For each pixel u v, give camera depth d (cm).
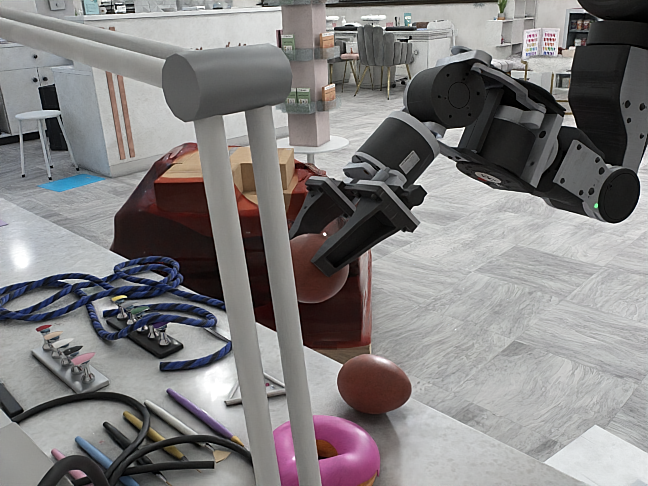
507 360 204.6
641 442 165.3
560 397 184.9
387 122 51.6
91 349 75.6
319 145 322.3
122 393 66.7
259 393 23.1
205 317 82.3
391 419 60.9
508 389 189.6
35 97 575.7
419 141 50.4
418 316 235.1
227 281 21.6
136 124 448.7
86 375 67.3
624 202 61.5
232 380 68.2
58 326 81.5
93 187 423.2
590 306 237.3
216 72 19.0
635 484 88.0
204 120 19.7
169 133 470.7
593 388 188.5
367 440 52.9
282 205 22.5
